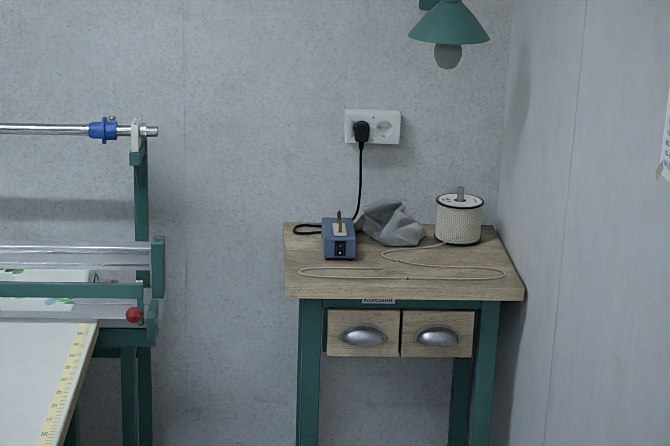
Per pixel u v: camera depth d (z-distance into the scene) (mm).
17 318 2464
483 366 2696
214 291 3007
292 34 2813
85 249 2545
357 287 2579
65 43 2795
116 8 2775
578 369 2186
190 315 3025
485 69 2861
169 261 2977
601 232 2049
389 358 3088
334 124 2886
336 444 3159
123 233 2948
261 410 3117
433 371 3105
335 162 2916
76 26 2784
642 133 1833
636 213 1857
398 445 3168
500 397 2900
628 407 1884
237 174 2914
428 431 3159
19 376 2223
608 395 1994
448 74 2861
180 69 2827
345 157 2913
